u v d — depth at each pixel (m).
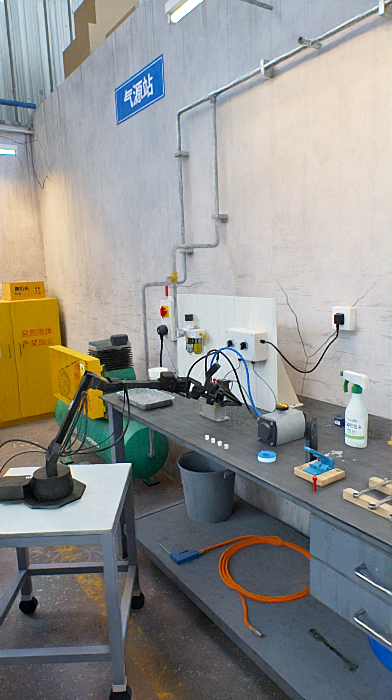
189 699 1.544
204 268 2.558
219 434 1.641
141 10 2.732
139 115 2.903
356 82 1.668
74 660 1.488
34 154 4.586
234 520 2.262
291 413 1.553
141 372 3.336
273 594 1.749
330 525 1.153
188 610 1.941
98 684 1.614
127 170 3.118
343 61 1.700
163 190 2.791
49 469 1.581
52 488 1.572
